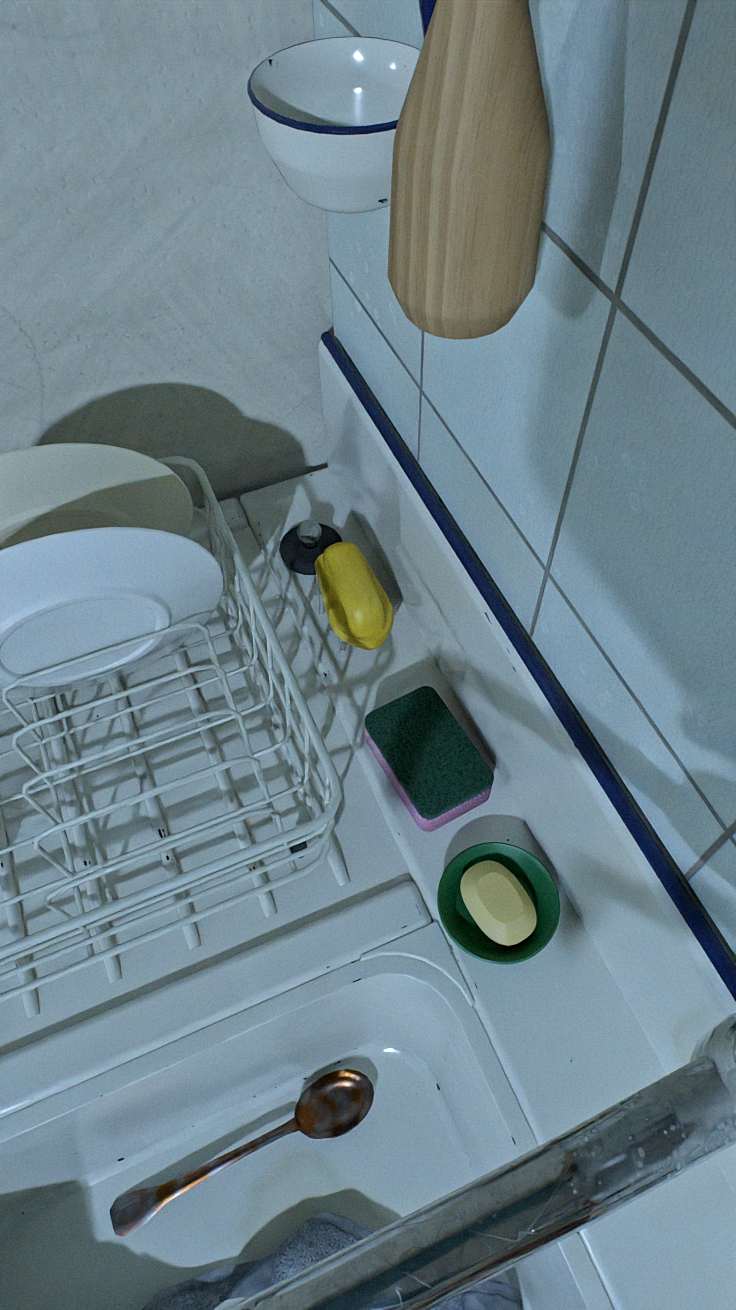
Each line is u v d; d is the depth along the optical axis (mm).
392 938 504
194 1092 534
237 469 708
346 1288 204
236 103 485
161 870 538
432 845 535
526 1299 543
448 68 225
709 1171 436
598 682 402
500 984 488
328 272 595
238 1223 572
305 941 503
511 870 519
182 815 558
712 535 282
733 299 237
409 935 505
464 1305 538
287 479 741
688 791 357
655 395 285
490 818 544
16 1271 559
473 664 527
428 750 538
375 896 519
